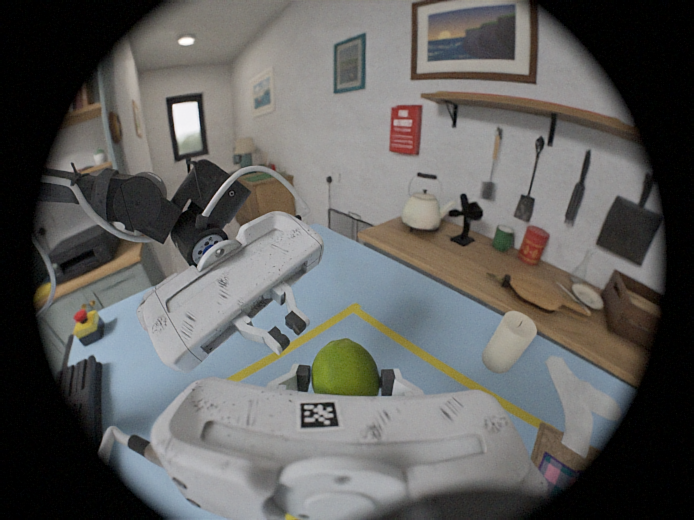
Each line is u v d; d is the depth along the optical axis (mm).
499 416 94
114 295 844
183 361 140
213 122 2838
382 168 1333
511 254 837
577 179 584
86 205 120
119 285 855
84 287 698
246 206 2301
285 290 205
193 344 145
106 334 376
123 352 348
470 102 723
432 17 678
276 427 92
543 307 515
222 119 2911
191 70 2199
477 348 410
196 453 58
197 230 204
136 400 268
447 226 1066
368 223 1518
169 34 1198
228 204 222
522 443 72
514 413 277
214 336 175
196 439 72
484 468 64
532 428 245
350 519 62
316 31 1199
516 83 608
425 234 978
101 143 786
